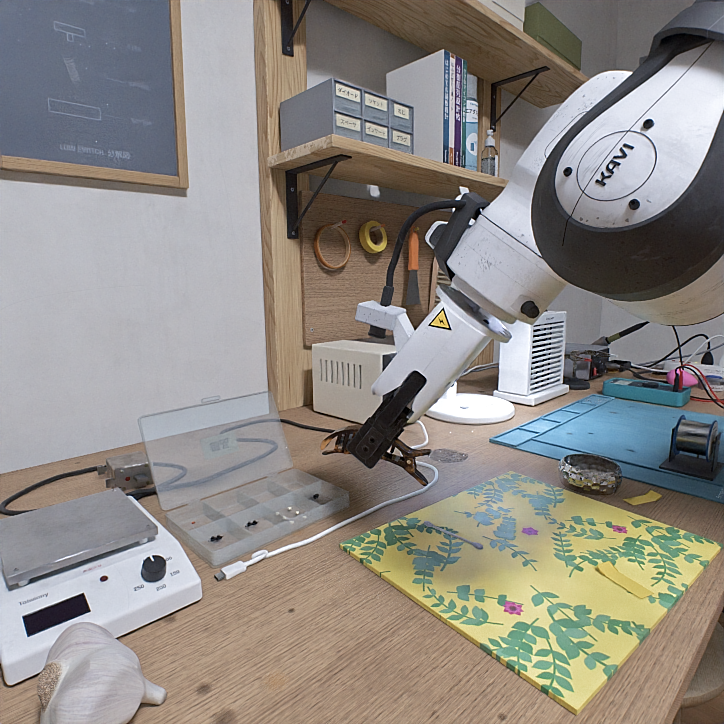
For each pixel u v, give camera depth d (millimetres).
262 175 857
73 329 693
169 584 352
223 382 871
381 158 780
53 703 229
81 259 690
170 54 727
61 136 645
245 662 306
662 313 283
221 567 411
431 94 906
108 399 739
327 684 289
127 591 338
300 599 369
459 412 825
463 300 406
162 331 784
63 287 678
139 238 742
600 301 2043
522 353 914
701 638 318
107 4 659
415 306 1132
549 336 954
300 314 922
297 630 335
